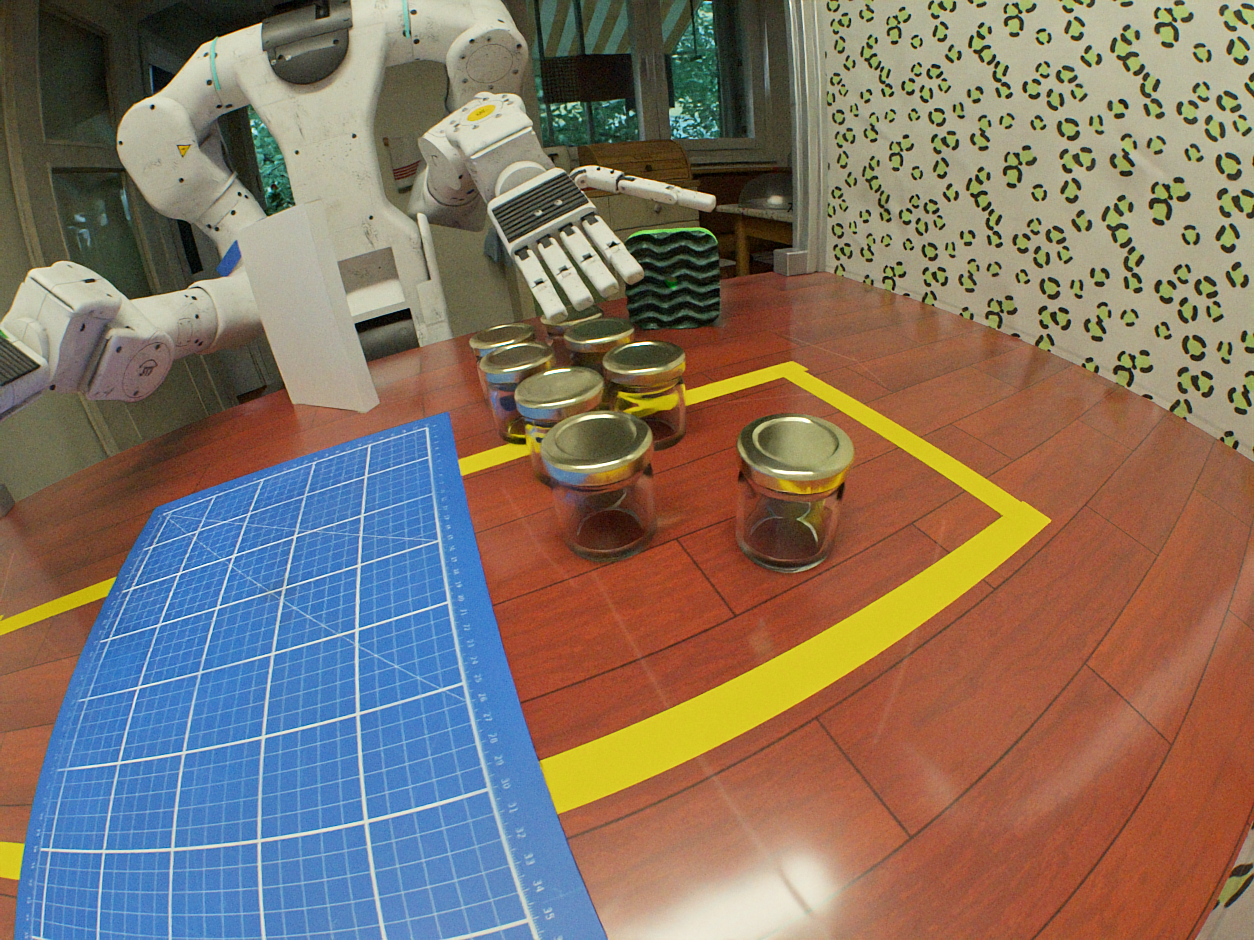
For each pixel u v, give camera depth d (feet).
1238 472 0.737
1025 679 0.521
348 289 1.983
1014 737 0.459
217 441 1.405
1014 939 0.261
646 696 0.603
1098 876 0.275
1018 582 0.661
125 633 0.667
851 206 2.085
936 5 1.213
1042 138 1.135
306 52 1.258
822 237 2.297
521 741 0.548
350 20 1.272
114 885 0.271
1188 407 0.955
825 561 0.770
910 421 1.103
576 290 1.091
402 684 0.621
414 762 0.520
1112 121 0.880
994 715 0.492
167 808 0.401
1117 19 0.674
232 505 1.039
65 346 0.745
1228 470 0.754
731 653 0.647
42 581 0.792
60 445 2.703
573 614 0.731
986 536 0.758
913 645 0.610
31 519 1.084
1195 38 0.482
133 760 0.448
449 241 6.370
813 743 0.519
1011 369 1.311
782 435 0.729
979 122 1.326
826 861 0.396
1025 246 1.371
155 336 1.105
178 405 4.639
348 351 1.326
